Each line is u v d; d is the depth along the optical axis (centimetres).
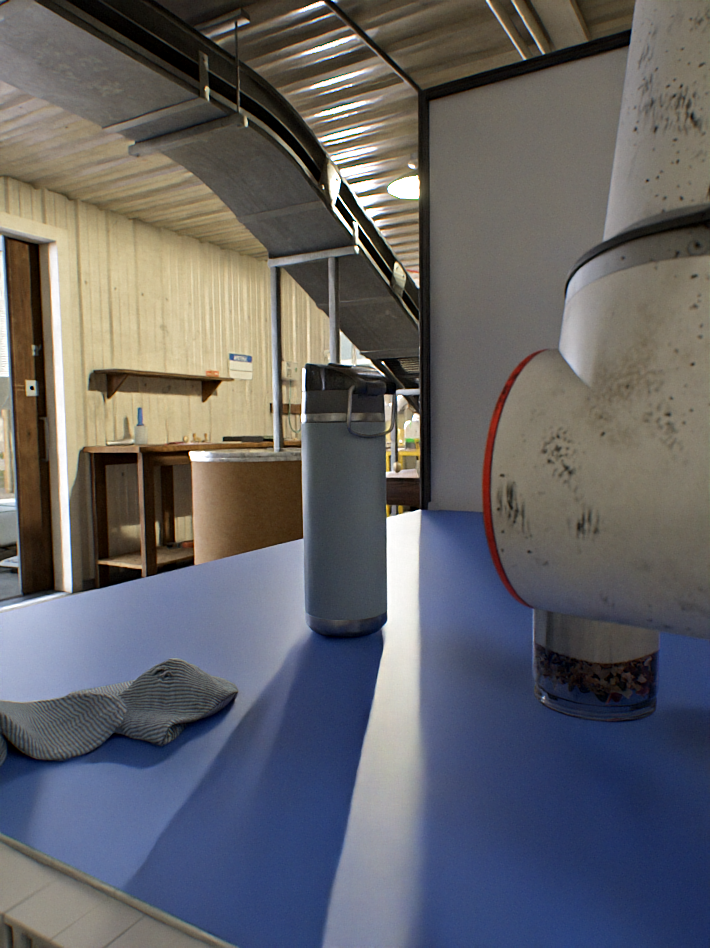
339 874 30.4
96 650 61.7
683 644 61.4
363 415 62.2
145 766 40.3
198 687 47.2
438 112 156.4
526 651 59.9
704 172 25.0
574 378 26.0
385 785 37.8
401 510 638.7
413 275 649.1
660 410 22.9
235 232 500.4
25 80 213.2
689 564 22.4
